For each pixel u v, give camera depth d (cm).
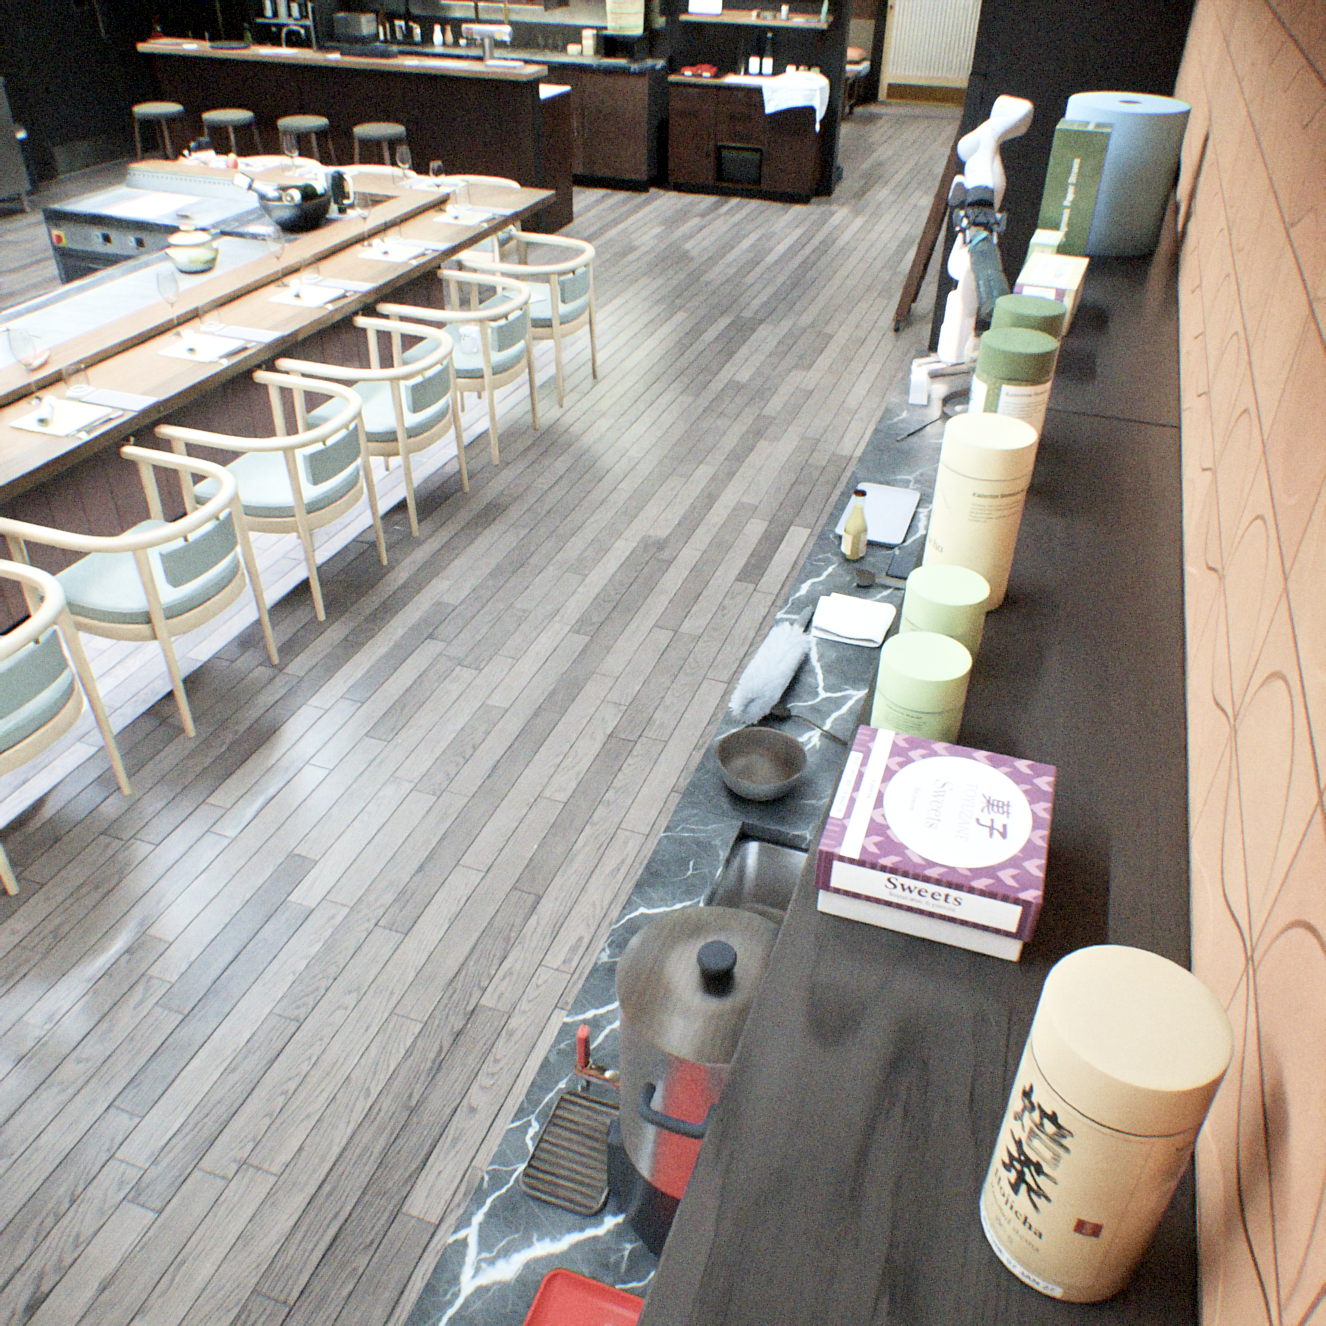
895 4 1273.7
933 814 72.5
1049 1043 47.6
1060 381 148.7
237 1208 236.2
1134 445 132.7
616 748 359.7
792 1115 61.3
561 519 483.0
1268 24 137.3
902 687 83.0
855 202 937.8
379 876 313.2
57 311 471.9
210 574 353.8
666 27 925.0
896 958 70.1
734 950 119.3
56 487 409.3
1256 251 107.4
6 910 301.3
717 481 514.6
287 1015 275.4
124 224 583.5
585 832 328.5
